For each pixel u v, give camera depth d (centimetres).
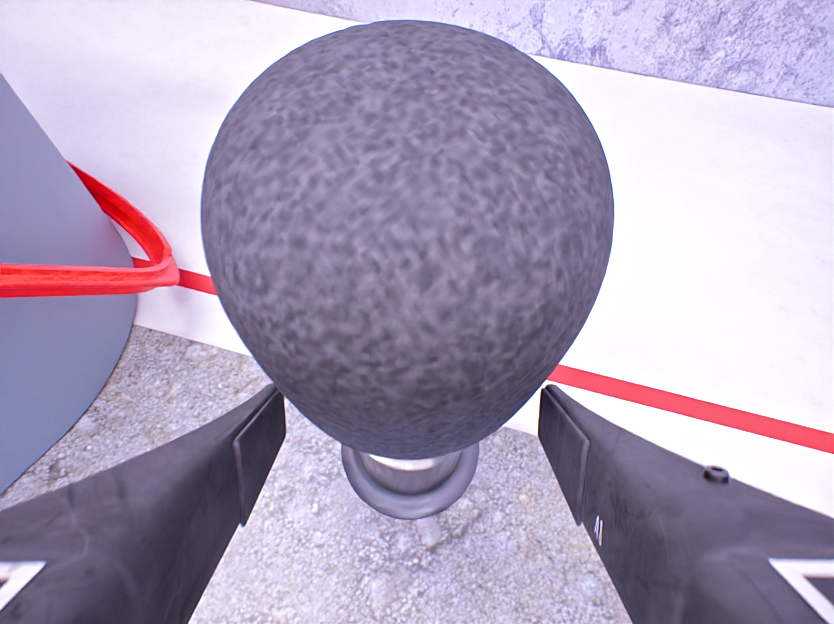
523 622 25.6
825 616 5.4
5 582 5.7
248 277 7.8
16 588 5.6
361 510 28.0
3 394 24.5
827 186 41.0
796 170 41.8
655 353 33.4
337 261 7.1
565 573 26.7
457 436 10.9
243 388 31.4
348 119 7.5
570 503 10.7
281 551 27.0
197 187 39.8
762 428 31.0
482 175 7.3
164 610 7.1
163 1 51.9
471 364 7.8
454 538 27.4
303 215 7.2
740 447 30.4
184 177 40.2
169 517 7.4
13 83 45.2
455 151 7.3
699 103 45.8
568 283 8.0
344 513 28.0
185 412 30.6
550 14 45.3
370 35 8.7
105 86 45.3
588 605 26.0
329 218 7.1
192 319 34.0
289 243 7.3
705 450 30.3
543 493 28.7
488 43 8.9
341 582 26.3
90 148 41.6
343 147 7.4
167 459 8.7
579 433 10.2
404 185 7.1
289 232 7.3
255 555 26.9
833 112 45.4
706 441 30.6
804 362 33.3
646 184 40.8
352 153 7.3
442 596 26.1
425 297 7.2
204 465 8.7
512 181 7.3
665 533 7.1
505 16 46.5
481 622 25.6
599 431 10.0
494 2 45.7
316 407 9.7
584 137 8.4
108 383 31.4
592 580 26.6
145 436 29.9
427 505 27.7
